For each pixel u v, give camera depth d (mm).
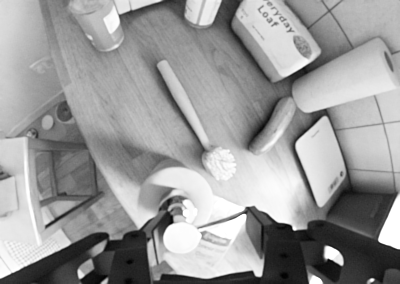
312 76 294
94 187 918
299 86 335
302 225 348
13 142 354
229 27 337
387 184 275
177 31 308
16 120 787
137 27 289
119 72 277
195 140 301
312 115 374
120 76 277
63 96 988
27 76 604
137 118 280
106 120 267
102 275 53
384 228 198
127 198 267
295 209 344
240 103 326
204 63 316
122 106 275
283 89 356
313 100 309
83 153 1035
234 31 320
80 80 258
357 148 338
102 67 270
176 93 278
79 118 255
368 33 187
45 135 962
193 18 291
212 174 293
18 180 351
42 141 461
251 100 333
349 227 281
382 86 164
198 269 284
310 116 372
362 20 182
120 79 277
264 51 287
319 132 354
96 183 941
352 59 192
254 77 340
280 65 276
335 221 330
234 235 270
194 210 121
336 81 235
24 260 449
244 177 318
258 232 74
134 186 271
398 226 226
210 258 259
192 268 281
